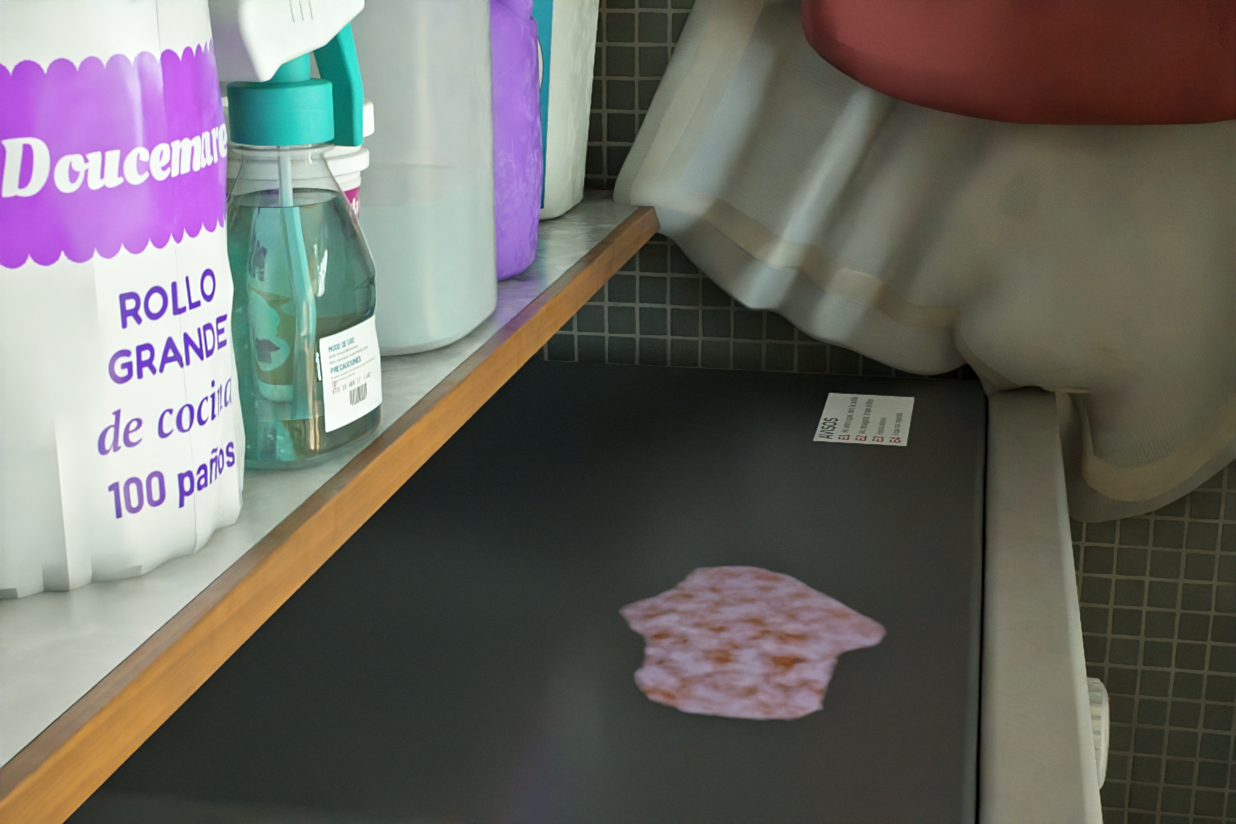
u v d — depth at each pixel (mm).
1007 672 695
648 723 654
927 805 594
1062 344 1032
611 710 664
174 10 482
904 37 991
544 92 1019
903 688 681
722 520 865
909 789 605
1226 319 1127
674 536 843
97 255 473
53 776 400
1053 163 1119
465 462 955
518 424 1023
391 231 726
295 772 619
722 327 1198
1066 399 1162
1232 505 1160
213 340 518
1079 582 1197
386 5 827
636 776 614
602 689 682
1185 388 1137
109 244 476
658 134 1095
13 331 468
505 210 867
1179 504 1168
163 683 453
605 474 934
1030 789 604
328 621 747
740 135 1109
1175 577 1182
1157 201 1092
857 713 661
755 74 1094
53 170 462
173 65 483
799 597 770
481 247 775
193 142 497
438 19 830
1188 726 1210
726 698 674
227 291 524
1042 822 583
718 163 1106
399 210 725
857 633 732
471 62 745
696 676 693
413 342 741
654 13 1147
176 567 512
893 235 1087
